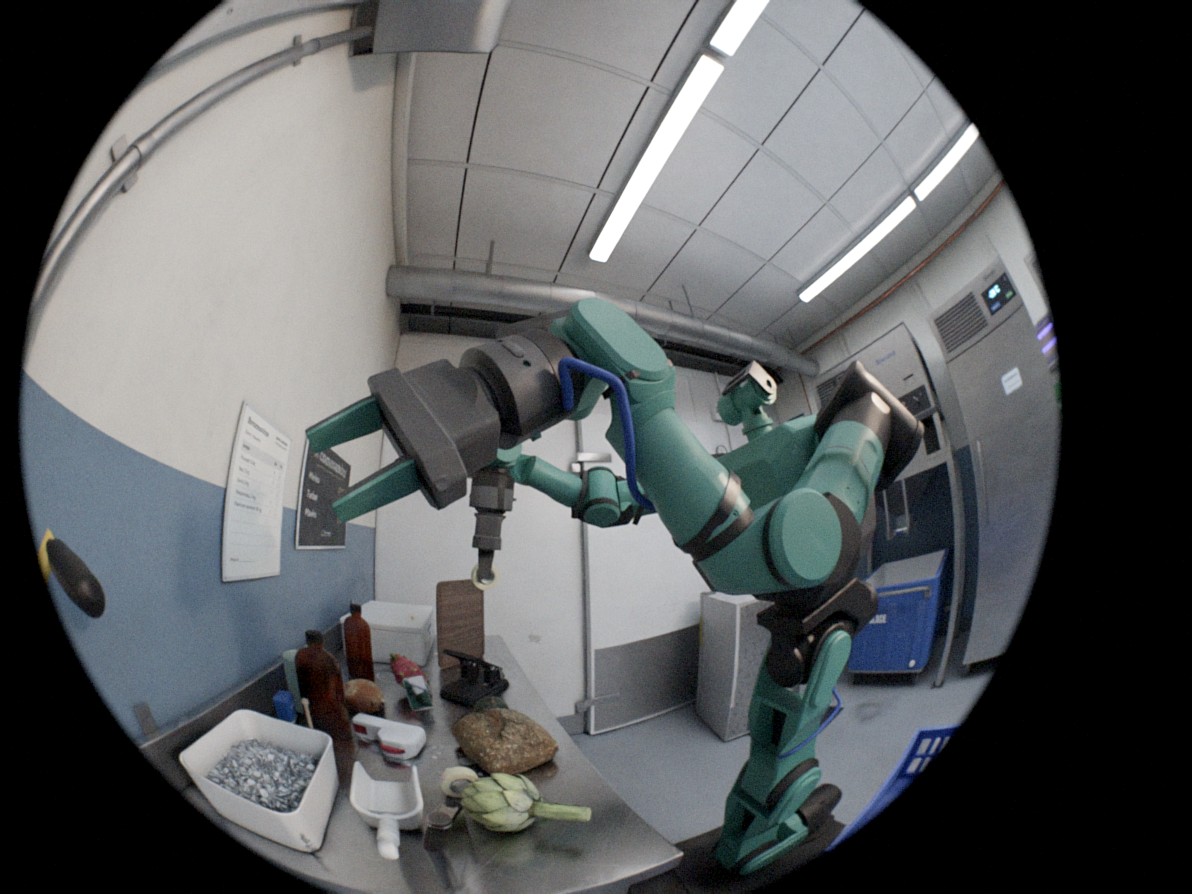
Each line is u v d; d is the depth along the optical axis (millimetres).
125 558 114
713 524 218
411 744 318
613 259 1722
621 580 1679
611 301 1644
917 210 741
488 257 1695
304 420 702
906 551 1148
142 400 175
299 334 623
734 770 659
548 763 327
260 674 314
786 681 332
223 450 364
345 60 325
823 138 721
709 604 1489
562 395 258
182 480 254
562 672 1474
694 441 256
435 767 291
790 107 659
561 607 1621
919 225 825
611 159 1140
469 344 2049
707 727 1119
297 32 137
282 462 572
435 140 1003
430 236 1514
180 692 109
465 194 1294
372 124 647
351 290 933
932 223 732
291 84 232
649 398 259
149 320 170
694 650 1604
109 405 117
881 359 1167
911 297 1191
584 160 1143
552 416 262
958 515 556
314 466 758
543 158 1136
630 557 1741
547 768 313
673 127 882
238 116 171
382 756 288
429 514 1630
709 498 225
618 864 86
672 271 1782
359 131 590
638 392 254
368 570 1326
